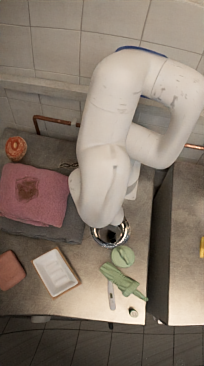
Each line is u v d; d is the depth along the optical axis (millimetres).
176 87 386
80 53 563
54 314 455
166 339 1159
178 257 664
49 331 1016
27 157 691
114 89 311
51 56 561
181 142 476
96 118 332
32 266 505
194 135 837
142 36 532
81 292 513
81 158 348
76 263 561
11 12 434
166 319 543
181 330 1219
